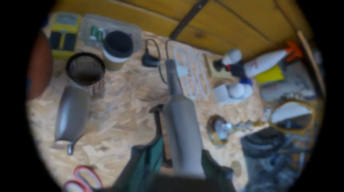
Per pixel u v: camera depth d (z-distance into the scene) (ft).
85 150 0.837
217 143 1.529
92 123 0.921
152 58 1.277
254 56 2.719
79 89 0.704
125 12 1.257
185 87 1.556
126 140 1.013
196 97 1.601
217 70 1.896
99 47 1.140
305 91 2.443
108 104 1.030
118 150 0.956
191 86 1.618
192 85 1.634
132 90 1.182
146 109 1.194
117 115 1.040
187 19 1.447
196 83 1.687
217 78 1.948
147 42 1.469
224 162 1.496
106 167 0.872
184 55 1.745
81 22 1.112
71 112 0.625
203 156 0.636
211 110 1.670
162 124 1.231
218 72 1.927
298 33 1.901
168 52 1.598
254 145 6.056
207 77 1.858
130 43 0.923
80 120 0.657
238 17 1.581
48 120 0.765
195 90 1.633
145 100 1.219
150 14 1.342
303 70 2.441
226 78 2.019
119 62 0.942
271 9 1.468
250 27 1.780
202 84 1.746
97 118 0.951
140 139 1.075
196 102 1.572
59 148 0.751
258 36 2.014
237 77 2.331
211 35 1.868
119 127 1.018
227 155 1.561
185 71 1.486
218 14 1.483
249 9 1.452
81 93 0.706
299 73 2.526
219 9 1.412
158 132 1.048
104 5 1.128
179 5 1.294
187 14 1.408
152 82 1.327
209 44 2.050
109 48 0.824
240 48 2.329
